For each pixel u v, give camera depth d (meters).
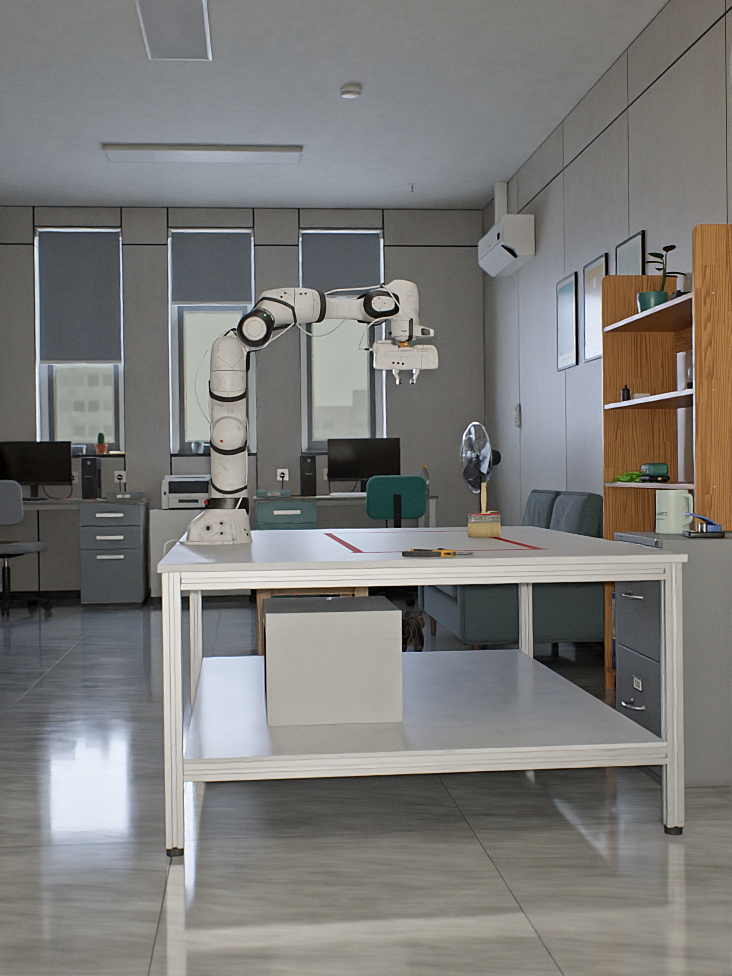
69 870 2.869
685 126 5.083
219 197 8.907
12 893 2.716
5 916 2.574
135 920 2.542
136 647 6.551
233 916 2.558
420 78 6.262
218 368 3.771
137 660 6.093
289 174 8.245
